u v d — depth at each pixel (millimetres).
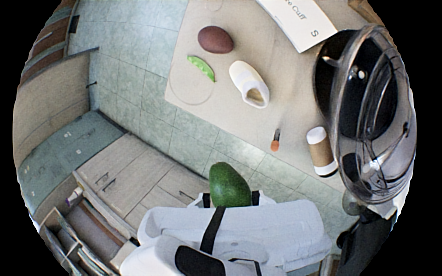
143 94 1533
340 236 1272
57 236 822
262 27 303
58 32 1346
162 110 1525
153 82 1426
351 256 817
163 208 191
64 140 1340
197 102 448
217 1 305
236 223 163
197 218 174
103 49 1493
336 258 1478
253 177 1464
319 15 196
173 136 1613
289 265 108
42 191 796
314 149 326
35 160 939
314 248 120
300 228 142
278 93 357
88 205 1348
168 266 61
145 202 1222
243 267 82
